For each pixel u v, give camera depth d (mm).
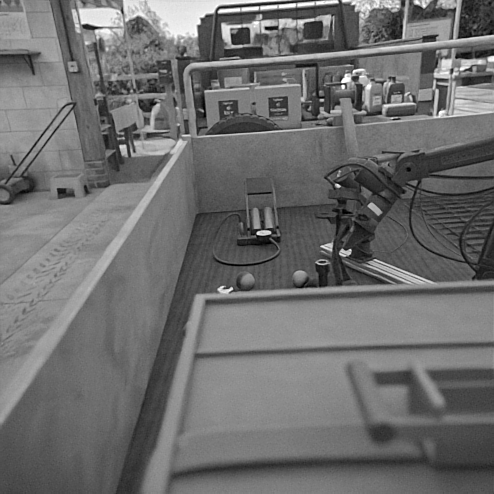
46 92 5372
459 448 327
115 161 6514
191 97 2169
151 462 370
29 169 5652
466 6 10913
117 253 907
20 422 517
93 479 722
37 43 5210
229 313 553
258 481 333
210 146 2241
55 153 5594
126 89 10738
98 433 750
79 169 5661
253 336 503
